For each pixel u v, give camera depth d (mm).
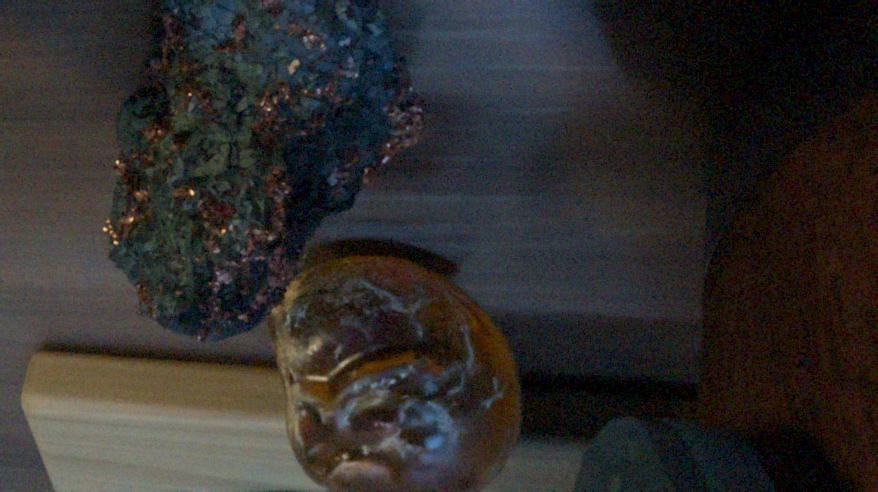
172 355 232
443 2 142
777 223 119
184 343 227
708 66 144
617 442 93
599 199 169
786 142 123
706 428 89
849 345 99
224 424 217
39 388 225
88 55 161
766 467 107
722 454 85
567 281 188
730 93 147
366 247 189
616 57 145
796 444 102
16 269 213
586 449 202
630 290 187
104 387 224
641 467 87
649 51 143
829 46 123
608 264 182
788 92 127
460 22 145
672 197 166
